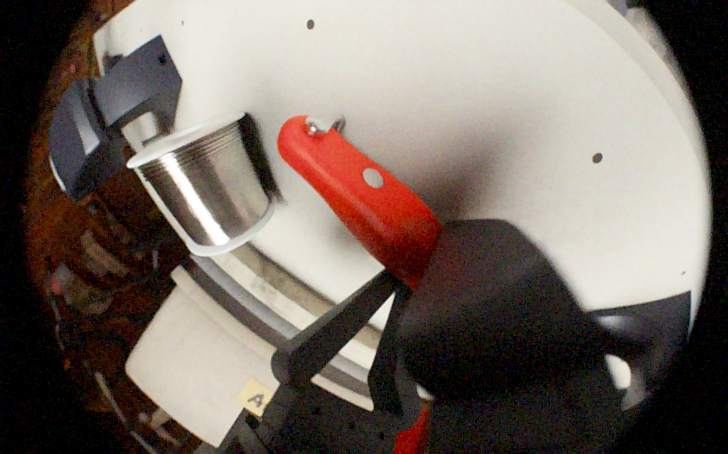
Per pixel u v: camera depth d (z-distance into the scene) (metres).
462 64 0.054
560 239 0.072
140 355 0.156
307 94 0.085
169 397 0.149
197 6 0.068
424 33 0.052
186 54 0.096
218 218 0.096
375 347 0.262
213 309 0.232
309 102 0.088
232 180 0.096
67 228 0.631
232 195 0.098
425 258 0.066
